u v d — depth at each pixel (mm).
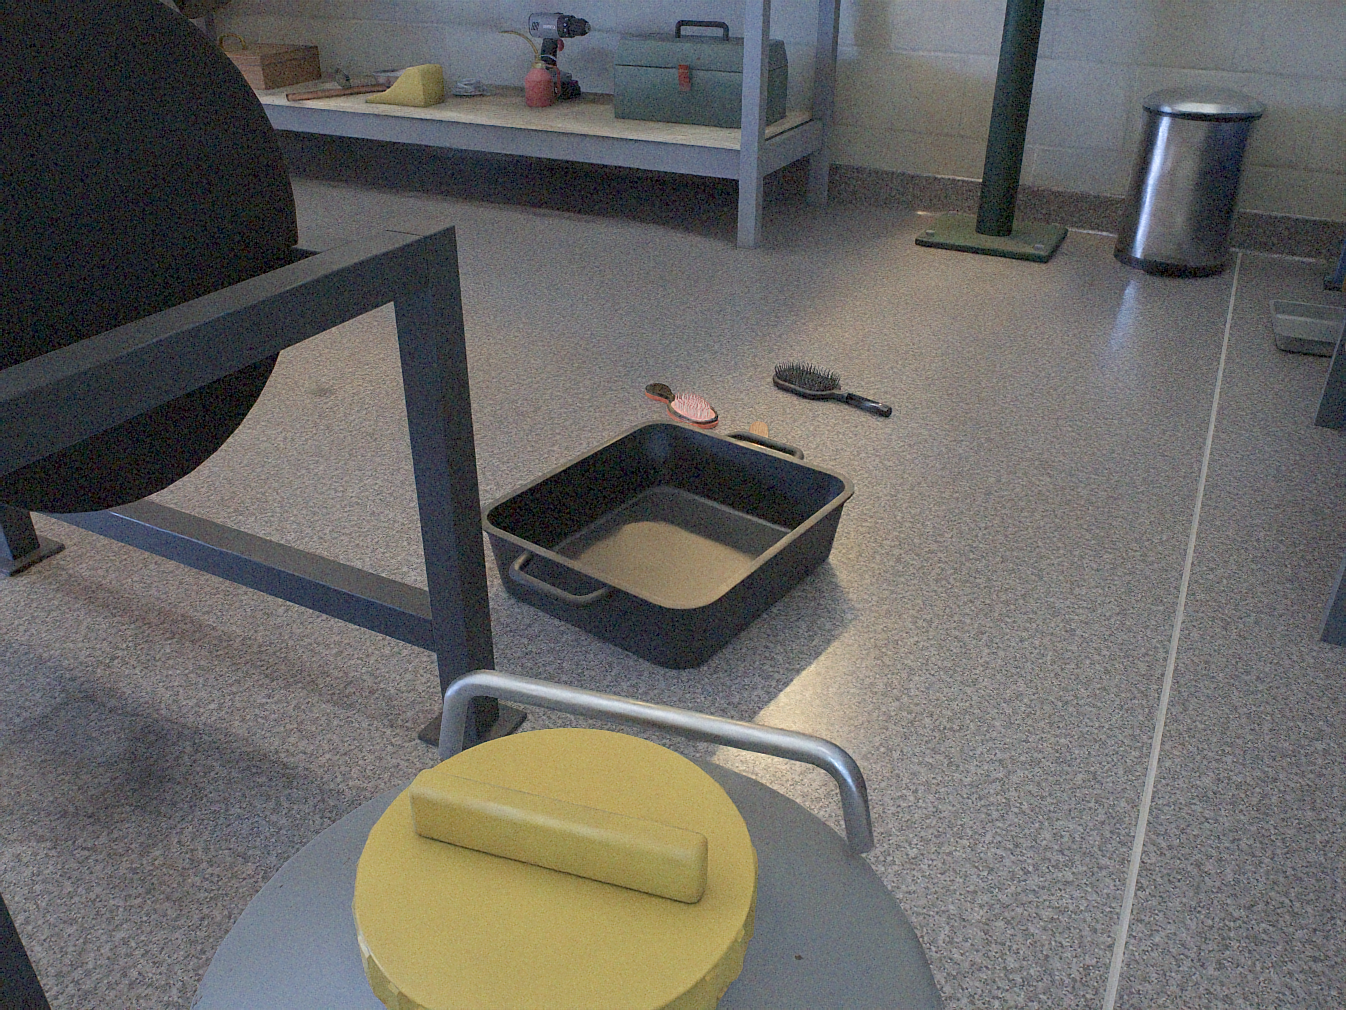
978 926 889
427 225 859
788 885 439
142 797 1015
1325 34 2362
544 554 1207
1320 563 1379
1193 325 2160
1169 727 1104
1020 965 855
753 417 1767
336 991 390
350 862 455
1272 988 834
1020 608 1291
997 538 1433
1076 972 849
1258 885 924
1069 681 1170
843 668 1190
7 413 564
